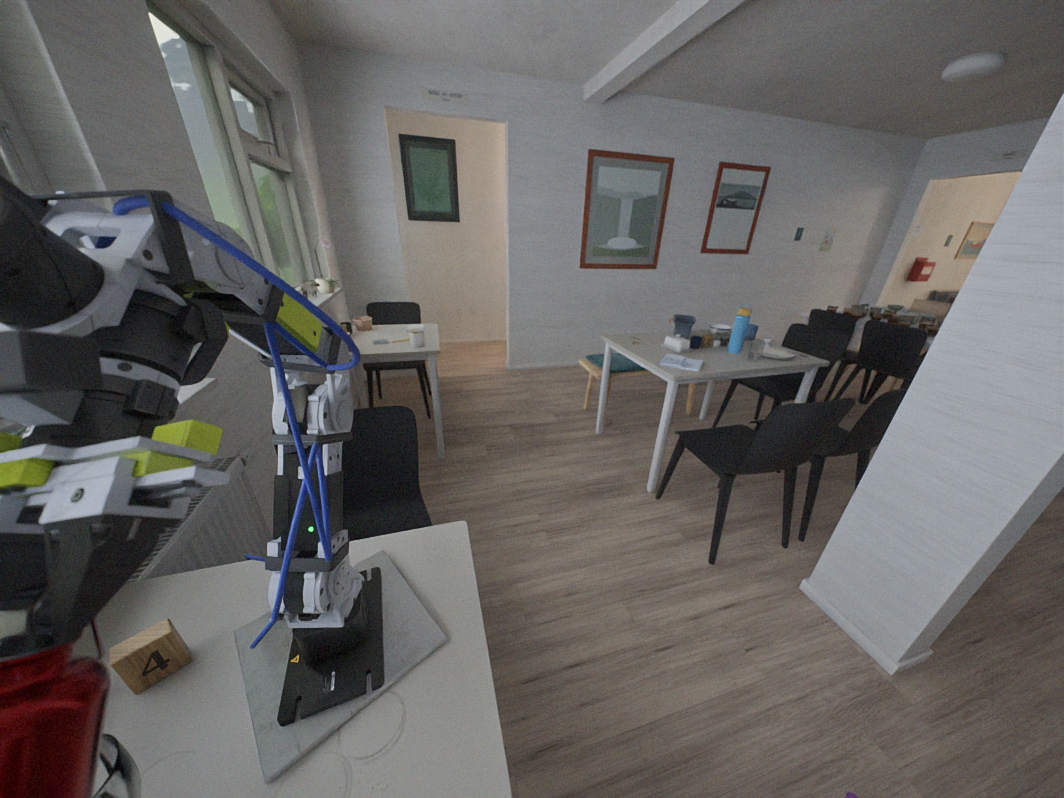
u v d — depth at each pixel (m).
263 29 1.893
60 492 0.197
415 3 1.994
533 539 1.740
